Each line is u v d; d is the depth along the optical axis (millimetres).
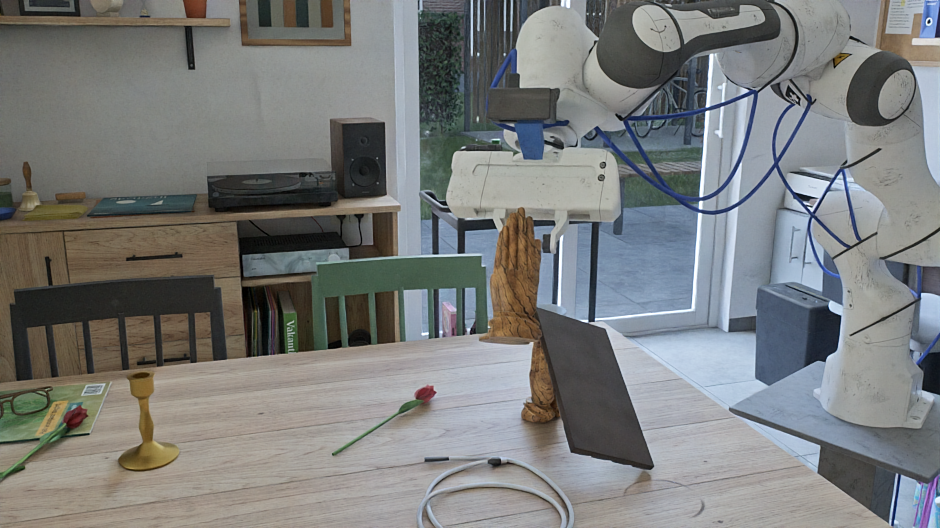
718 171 3899
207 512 1098
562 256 3765
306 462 1229
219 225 2736
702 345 3847
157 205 2819
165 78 3011
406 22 3354
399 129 3390
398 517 1088
